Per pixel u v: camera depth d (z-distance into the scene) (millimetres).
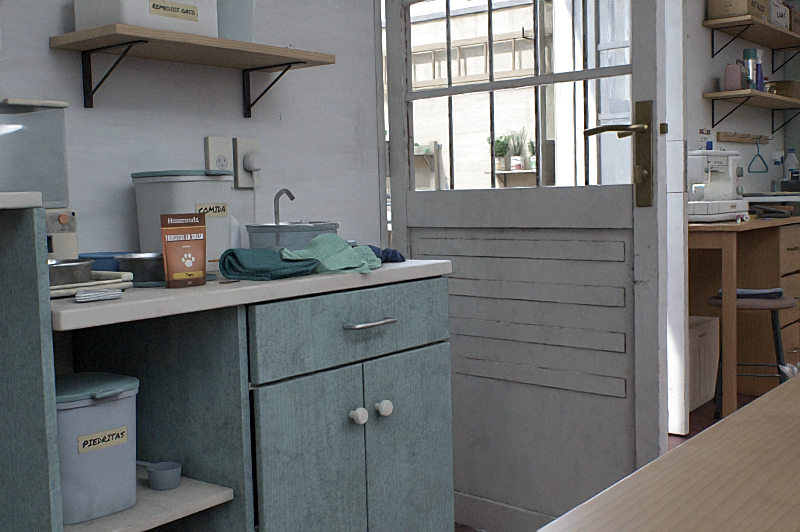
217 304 1493
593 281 2230
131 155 1980
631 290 2161
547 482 2368
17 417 1323
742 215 3747
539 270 2337
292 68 2216
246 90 2219
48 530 1297
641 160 2099
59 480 1299
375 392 1811
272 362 1592
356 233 2560
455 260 2527
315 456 1682
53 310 1286
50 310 1282
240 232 2066
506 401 2440
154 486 1595
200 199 1863
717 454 509
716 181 3896
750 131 5160
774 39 5053
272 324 1589
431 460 1963
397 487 1873
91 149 1904
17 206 1257
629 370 2180
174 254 1549
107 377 1540
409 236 2634
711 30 4652
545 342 2337
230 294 1514
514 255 2384
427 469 1952
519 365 2399
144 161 2006
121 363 1756
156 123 2029
